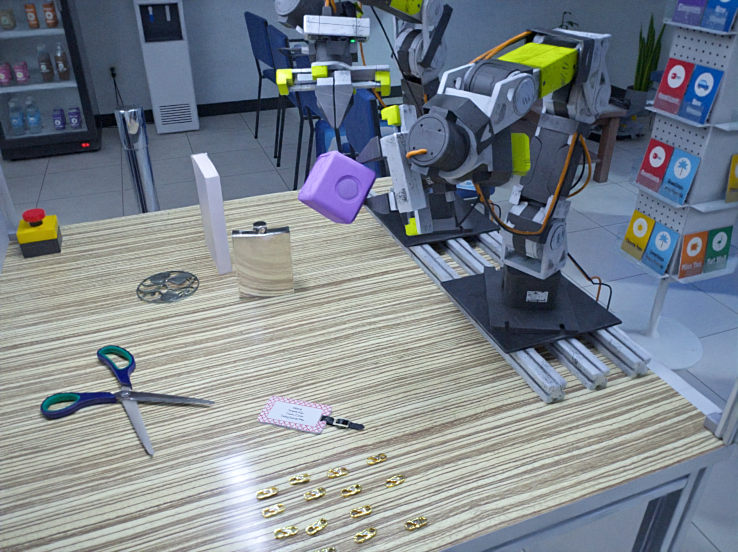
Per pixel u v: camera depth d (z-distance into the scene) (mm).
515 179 3659
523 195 885
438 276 1072
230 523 665
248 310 1025
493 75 687
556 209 852
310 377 876
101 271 1141
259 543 643
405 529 657
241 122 4711
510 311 936
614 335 909
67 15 3647
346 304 1039
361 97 2090
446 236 1174
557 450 752
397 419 801
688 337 2258
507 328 913
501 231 3061
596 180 3614
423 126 664
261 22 3614
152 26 4175
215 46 4636
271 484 711
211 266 1155
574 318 918
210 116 4861
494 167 691
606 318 933
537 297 928
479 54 5395
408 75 1098
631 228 2083
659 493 772
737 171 1828
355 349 931
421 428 787
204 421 800
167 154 4092
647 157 1958
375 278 1112
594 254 2849
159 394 834
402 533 653
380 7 985
